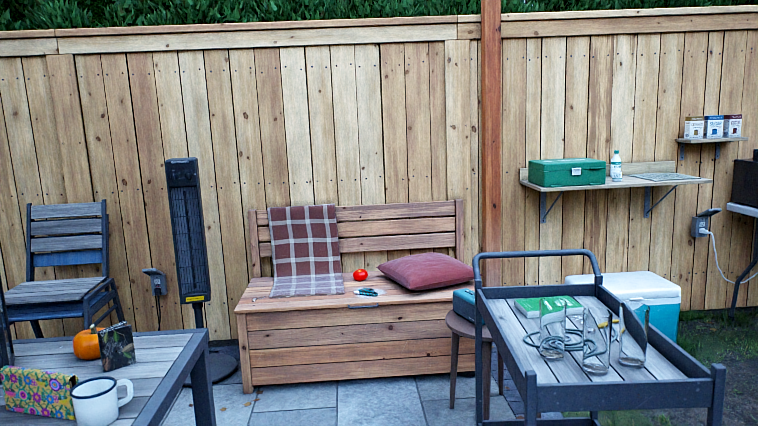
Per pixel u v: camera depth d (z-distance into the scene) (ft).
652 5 13.161
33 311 8.964
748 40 10.389
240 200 10.395
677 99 10.514
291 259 10.251
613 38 10.232
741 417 7.726
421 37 9.980
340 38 9.903
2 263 10.352
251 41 9.825
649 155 10.691
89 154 10.080
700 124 10.275
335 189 10.460
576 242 10.933
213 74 9.944
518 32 10.062
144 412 3.914
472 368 9.146
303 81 10.057
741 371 9.016
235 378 9.537
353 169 10.408
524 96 10.338
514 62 10.213
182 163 8.923
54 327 10.643
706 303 11.332
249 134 10.179
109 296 9.684
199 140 10.149
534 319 5.388
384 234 10.459
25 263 10.378
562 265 11.007
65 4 12.413
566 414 7.978
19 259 10.359
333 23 9.805
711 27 10.246
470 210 10.625
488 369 7.305
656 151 10.679
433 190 10.566
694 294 11.287
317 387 9.102
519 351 4.702
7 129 9.916
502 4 12.630
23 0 13.505
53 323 10.627
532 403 3.862
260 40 9.831
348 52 10.009
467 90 10.200
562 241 10.914
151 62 9.844
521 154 10.539
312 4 12.908
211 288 10.680
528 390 3.844
